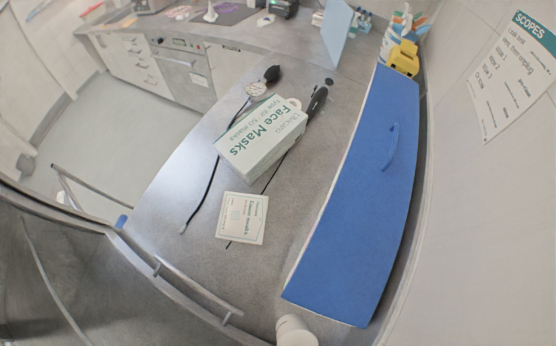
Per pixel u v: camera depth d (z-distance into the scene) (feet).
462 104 0.951
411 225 1.065
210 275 1.127
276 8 2.584
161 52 3.314
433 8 1.799
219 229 1.248
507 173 0.453
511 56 0.411
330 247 0.956
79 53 4.761
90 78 6.073
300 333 0.745
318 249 0.950
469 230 0.593
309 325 1.013
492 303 0.278
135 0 2.665
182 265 1.136
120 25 2.905
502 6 0.355
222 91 3.648
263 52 2.258
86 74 5.737
